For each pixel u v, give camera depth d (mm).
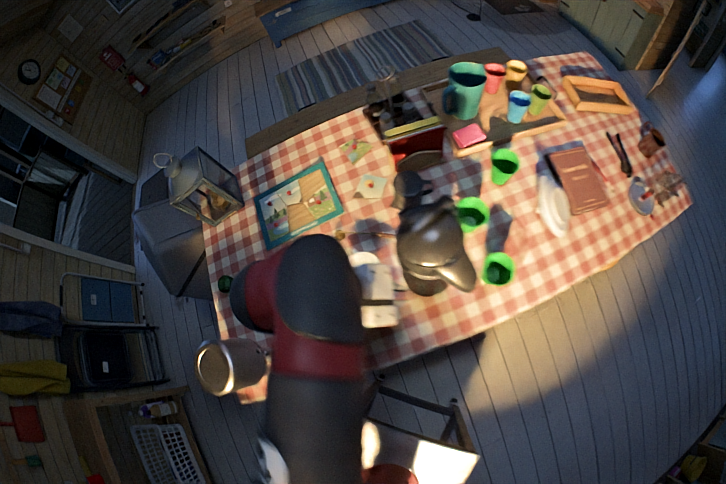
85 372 1099
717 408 707
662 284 1175
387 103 947
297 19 2067
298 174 939
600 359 1198
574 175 741
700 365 917
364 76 1955
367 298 418
